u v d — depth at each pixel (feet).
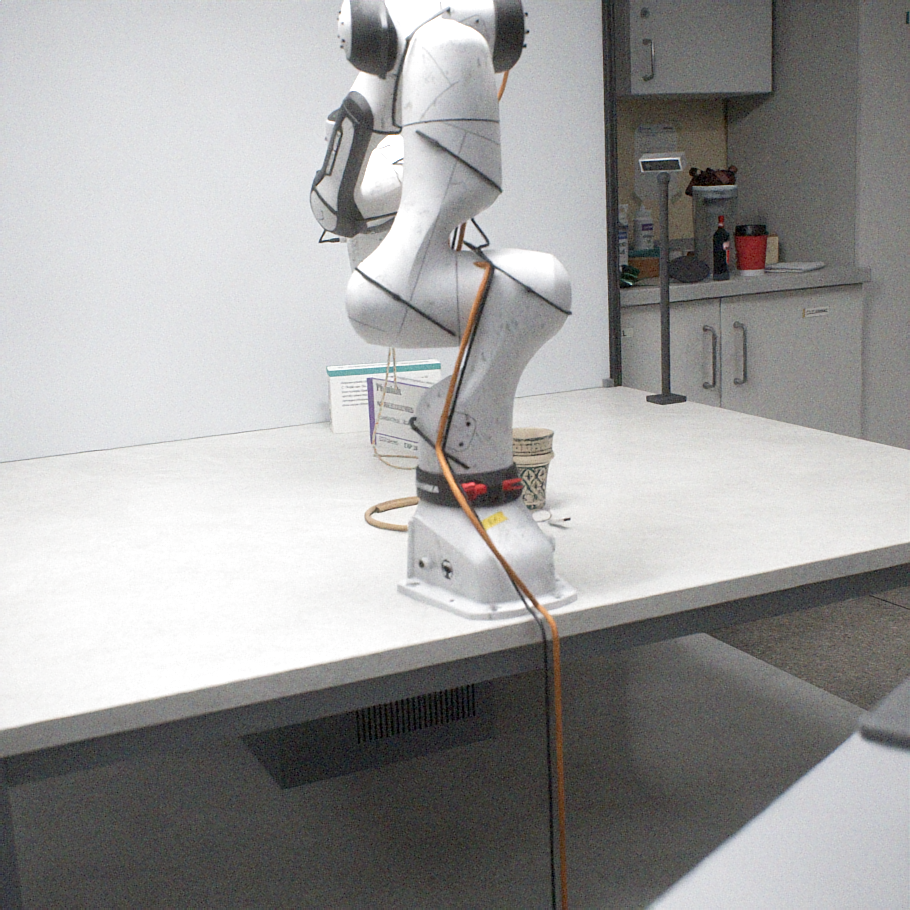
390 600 5.004
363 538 5.884
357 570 5.407
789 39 11.766
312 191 6.220
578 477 6.859
